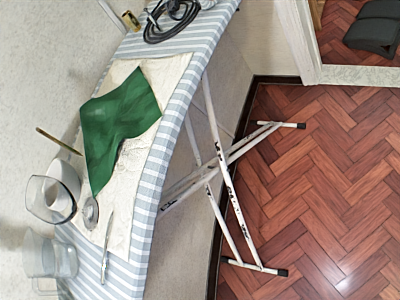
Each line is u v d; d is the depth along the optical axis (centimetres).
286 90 140.7
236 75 117.6
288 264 94.3
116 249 21.7
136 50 42.7
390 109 134.6
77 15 30.3
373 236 101.9
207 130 94.3
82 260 18.8
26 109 17.9
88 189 25.7
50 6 21.3
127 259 21.4
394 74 146.5
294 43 111.5
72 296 13.9
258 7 92.9
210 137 96.5
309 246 99.0
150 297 46.3
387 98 138.1
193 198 82.0
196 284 73.0
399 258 96.6
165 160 31.7
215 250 90.8
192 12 47.0
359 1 182.0
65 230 20.4
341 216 106.4
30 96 19.0
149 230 25.9
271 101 137.0
